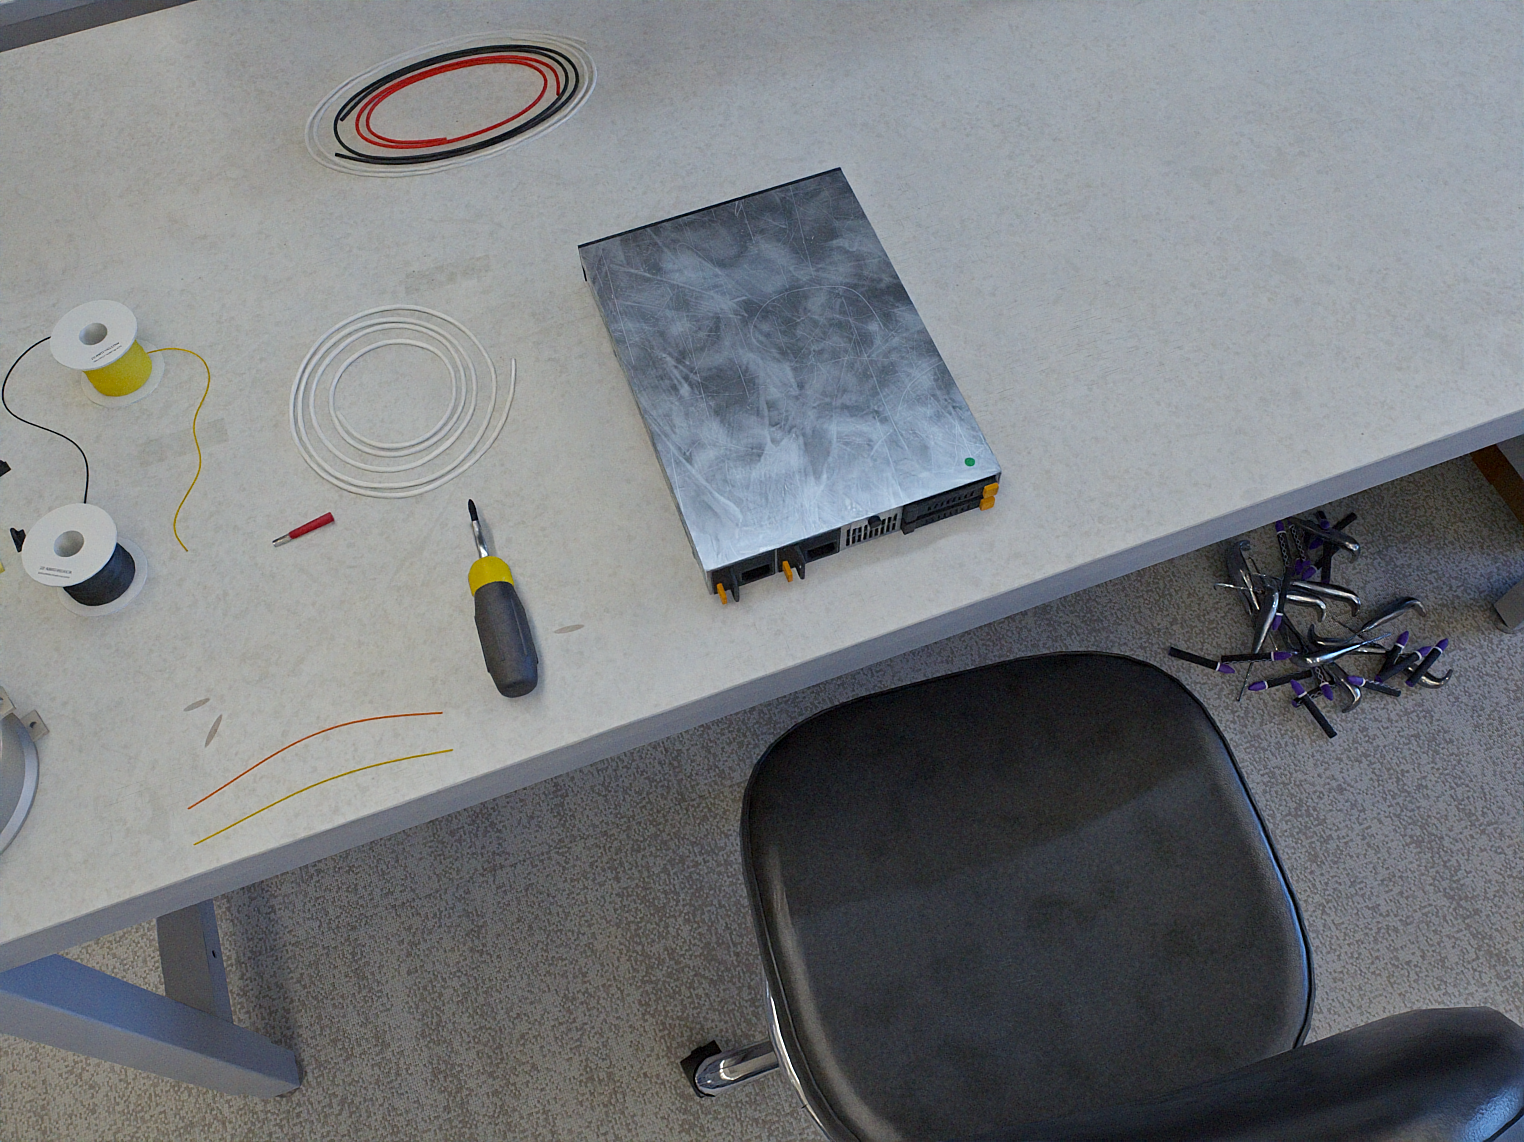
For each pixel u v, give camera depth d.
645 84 1.258
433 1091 1.620
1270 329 1.102
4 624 1.013
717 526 0.982
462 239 1.176
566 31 1.295
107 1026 1.147
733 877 1.730
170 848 0.927
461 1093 1.618
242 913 1.729
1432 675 1.805
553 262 1.161
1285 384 1.076
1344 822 1.737
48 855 0.927
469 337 1.126
